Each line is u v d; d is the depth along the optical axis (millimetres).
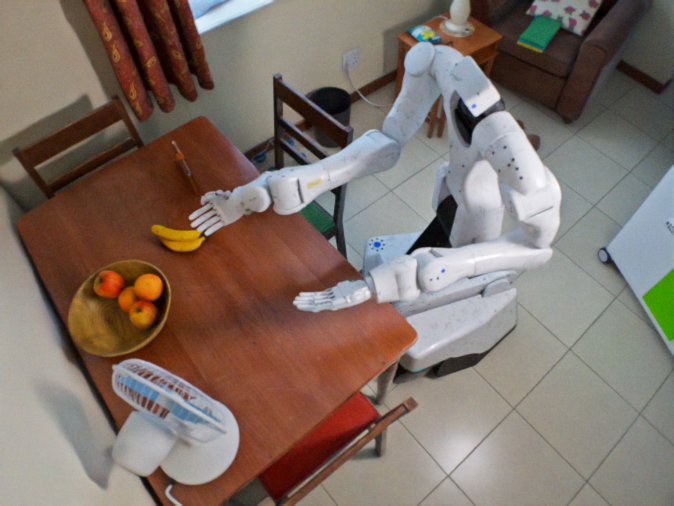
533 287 2197
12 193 1790
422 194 2500
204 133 1698
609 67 2611
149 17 1647
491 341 1877
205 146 1662
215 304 1327
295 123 2688
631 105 2907
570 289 2189
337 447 1395
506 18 2679
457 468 1775
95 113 1578
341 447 1396
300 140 1741
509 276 1730
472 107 960
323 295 1114
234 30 1996
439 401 1917
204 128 1713
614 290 2183
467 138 1097
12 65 1476
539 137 2665
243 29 2023
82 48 1608
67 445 838
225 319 1303
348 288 1091
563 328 2083
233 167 1606
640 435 1820
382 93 2944
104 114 1602
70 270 1390
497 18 2670
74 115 1762
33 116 1648
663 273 1864
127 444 827
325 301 1078
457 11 2337
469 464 1782
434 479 1755
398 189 2519
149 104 1799
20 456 651
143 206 1519
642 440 1809
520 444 1818
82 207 1521
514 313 1875
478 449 1812
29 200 1865
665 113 2873
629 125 2803
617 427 1841
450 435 1843
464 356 1840
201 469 1071
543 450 1803
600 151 2677
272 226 1471
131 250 1427
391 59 2867
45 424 808
